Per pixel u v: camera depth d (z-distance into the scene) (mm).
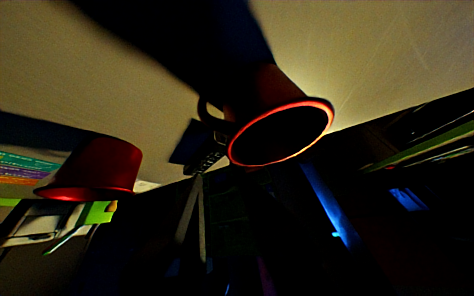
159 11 72
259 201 60
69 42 78
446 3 87
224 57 98
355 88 144
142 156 200
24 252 560
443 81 154
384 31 97
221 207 1818
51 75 92
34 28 71
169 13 73
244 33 86
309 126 97
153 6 70
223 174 1746
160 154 216
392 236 1037
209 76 109
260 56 101
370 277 1188
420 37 105
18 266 538
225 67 104
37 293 557
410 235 999
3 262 513
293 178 1859
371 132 617
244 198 65
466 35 108
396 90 157
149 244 61
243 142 142
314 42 97
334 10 82
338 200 1300
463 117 348
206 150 181
